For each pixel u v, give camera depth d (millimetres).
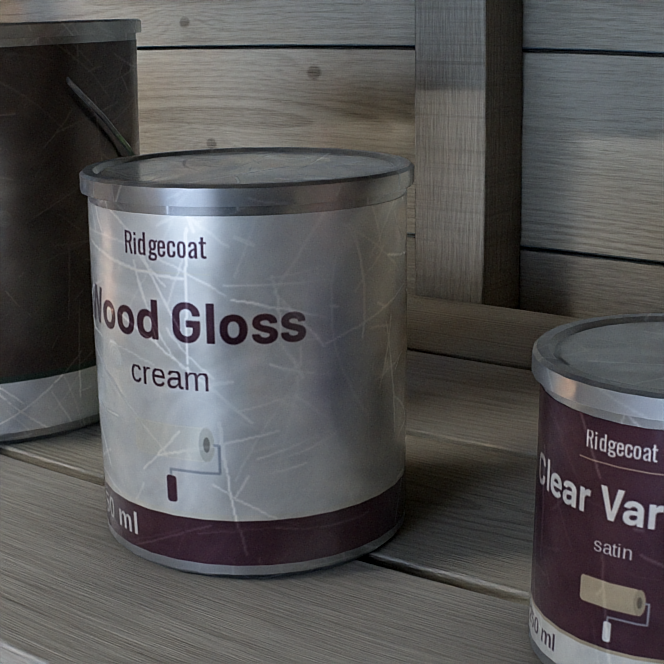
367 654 322
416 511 419
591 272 737
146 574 371
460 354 615
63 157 475
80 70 474
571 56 714
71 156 477
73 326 492
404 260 382
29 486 442
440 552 386
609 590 287
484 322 677
